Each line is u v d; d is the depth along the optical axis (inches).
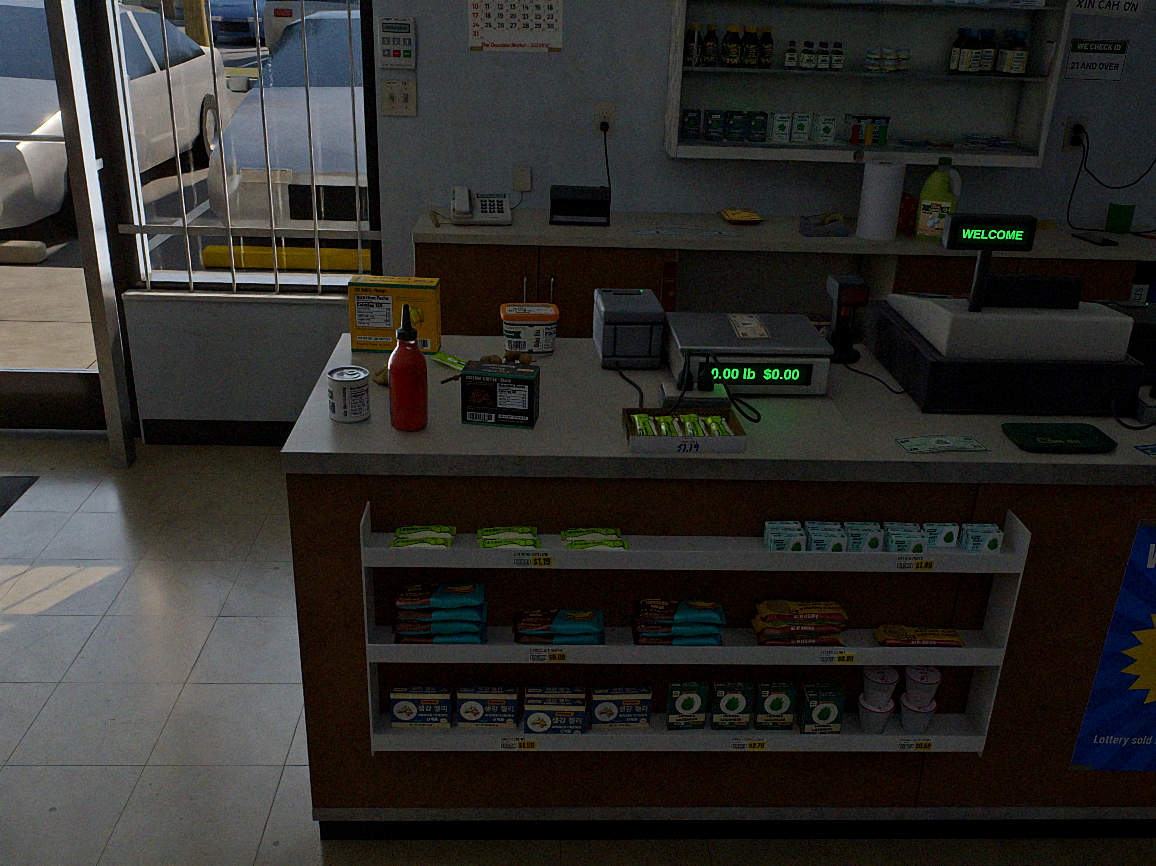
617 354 87.45
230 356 153.42
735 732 79.92
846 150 136.66
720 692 78.73
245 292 151.66
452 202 138.93
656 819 85.71
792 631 75.82
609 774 83.96
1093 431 78.64
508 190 145.84
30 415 159.55
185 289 151.77
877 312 92.25
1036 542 77.32
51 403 158.95
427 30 137.53
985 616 79.53
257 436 158.20
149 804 90.94
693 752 83.45
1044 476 74.21
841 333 91.34
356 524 74.58
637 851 87.98
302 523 74.38
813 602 77.03
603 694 78.70
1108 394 81.39
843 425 78.92
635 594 77.68
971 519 76.52
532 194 146.18
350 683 79.69
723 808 85.56
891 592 78.48
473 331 137.03
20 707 102.03
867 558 72.86
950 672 81.47
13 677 106.21
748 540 75.60
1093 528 77.05
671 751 83.33
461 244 132.62
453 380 84.71
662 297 147.26
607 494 74.45
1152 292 141.49
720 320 87.85
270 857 86.03
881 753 84.22
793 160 136.86
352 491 73.58
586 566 72.23
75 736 98.52
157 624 115.50
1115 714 83.58
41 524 134.81
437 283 88.58
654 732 79.60
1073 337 80.32
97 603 118.83
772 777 84.72
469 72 139.72
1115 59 142.27
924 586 78.39
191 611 118.02
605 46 139.14
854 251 134.33
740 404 82.09
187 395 155.45
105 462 151.91
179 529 134.85
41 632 113.40
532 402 75.34
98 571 125.01
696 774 84.30
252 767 95.55
